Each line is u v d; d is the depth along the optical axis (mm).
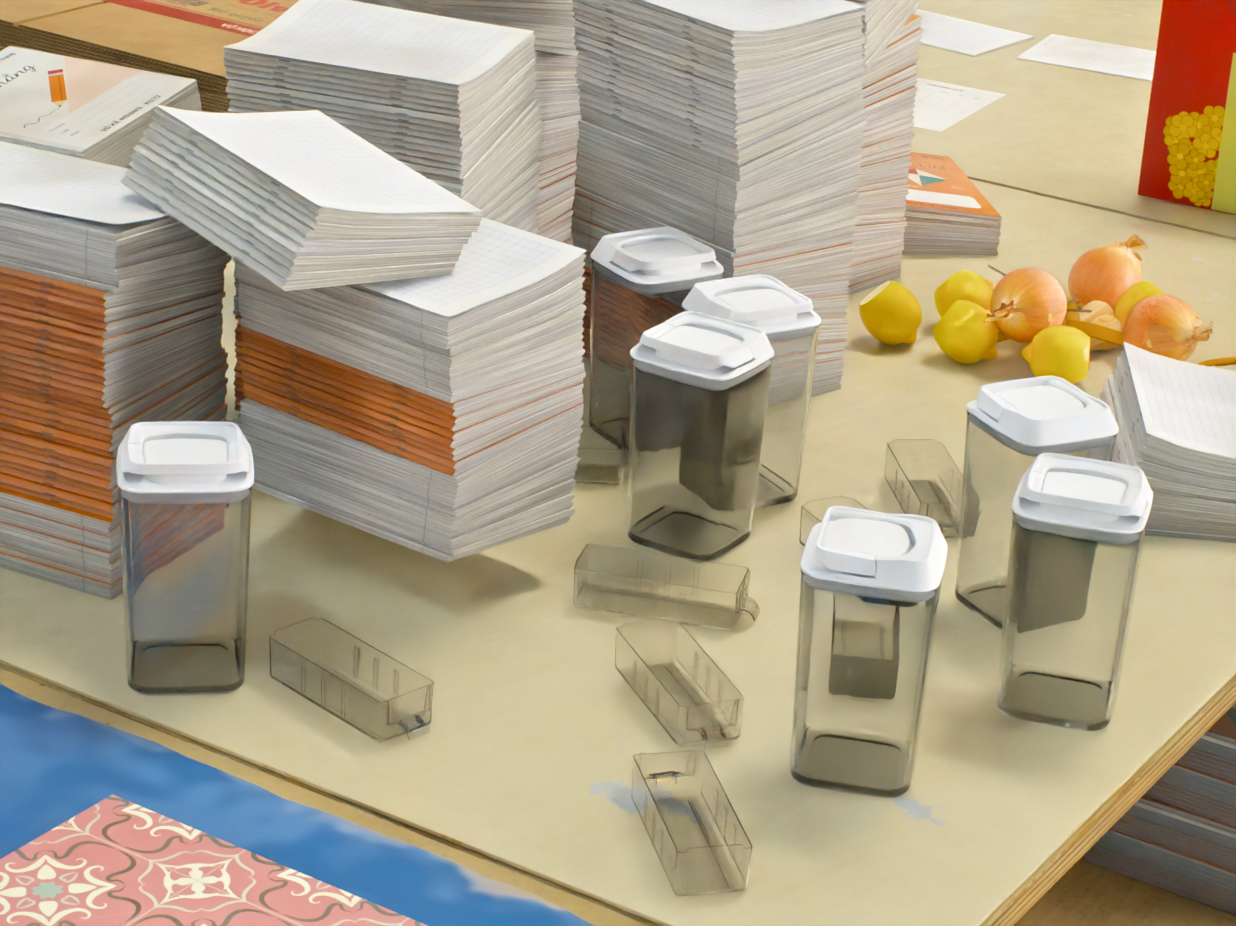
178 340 2371
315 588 2408
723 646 2350
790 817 2095
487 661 2301
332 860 2002
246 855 2000
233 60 2614
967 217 3319
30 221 2280
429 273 2298
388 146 2596
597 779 2131
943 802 2129
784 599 2440
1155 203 3576
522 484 2371
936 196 3362
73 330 2285
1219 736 3068
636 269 2647
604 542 2529
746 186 2724
